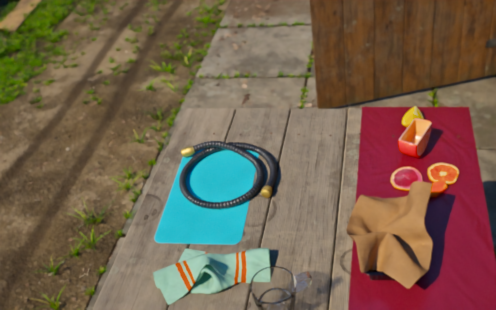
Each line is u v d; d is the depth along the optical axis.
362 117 1.477
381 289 1.064
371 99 2.831
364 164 1.337
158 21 3.935
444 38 2.683
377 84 2.782
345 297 1.062
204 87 3.182
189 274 1.134
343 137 1.427
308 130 1.467
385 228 1.124
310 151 1.402
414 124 1.355
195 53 3.402
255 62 3.316
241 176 1.363
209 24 3.788
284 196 1.293
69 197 2.629
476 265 1.075
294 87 3.060
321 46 2.609
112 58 3.608
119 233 2.381
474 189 1.226
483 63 2.803
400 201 1.175
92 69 3.543
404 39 2.654
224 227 1.242
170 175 1.404
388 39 2.640
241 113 1.566
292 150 1.414
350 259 1.129
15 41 4.023
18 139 3.046
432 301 1.028
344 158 1.366
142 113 3.076
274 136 1.467
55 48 3.809
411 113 1.413
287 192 1.301
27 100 3.354
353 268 1.110
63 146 2.934
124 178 2.670
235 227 1.237
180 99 3.128
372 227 1.148
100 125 3.047
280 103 2.962
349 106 2.859
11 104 3.343
